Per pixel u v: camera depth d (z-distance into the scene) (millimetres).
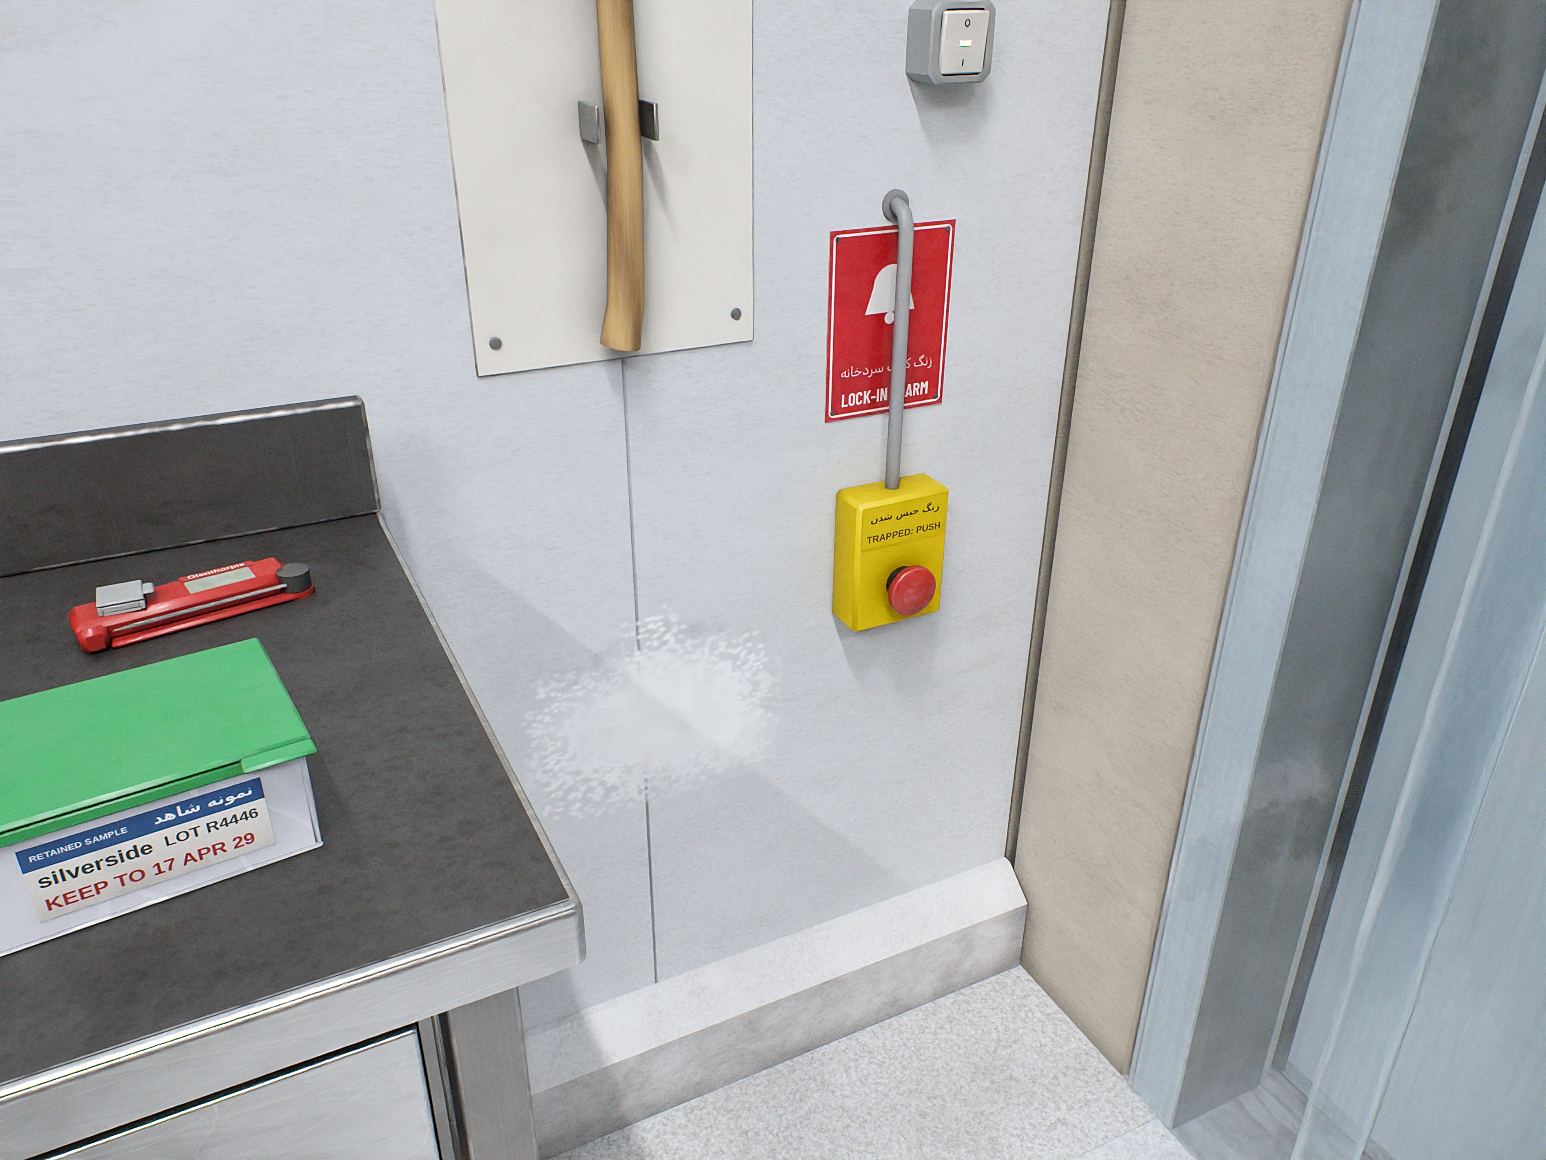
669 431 1204
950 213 1246
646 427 1190
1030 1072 1605
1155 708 1389
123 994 545
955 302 1296
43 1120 510
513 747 1278
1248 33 1091
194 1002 541
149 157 907
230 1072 543
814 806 1524
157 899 596
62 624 844
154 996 544
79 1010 537
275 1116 603
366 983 557
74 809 551
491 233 1040
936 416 1350
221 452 937
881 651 1464
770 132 1120
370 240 1002
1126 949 1534
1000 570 1498
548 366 1113
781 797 1490
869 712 1498
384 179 987
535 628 1229
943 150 1212
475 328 1068
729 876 1507
